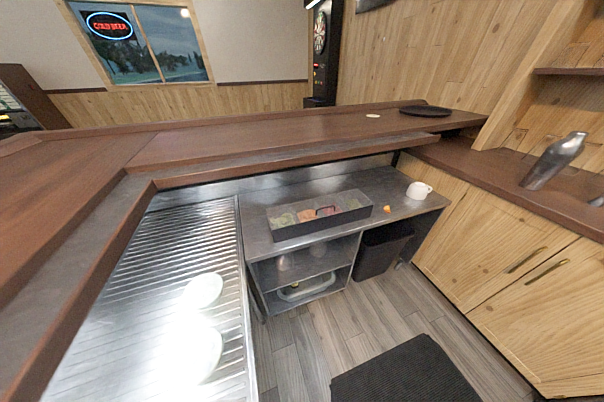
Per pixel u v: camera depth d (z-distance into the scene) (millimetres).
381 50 1947
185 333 517
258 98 3788
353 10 2196
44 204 495
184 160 733
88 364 469
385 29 1843
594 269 635
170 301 593
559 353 768
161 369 459
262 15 3073
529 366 877
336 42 2520
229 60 3280
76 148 853
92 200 520
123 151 810
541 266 755
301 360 1049
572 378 745
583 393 725
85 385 438
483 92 1241
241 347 490
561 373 776
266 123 1166
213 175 691
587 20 808
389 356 1052
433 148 1195
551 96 969
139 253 751
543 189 790
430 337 1122
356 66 2372
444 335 1132
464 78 1323
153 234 831
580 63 868
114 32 2682
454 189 1013
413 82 1693
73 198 516
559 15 770
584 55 854
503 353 968
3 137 2589
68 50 2637
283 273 1004
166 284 636
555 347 775
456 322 1187
